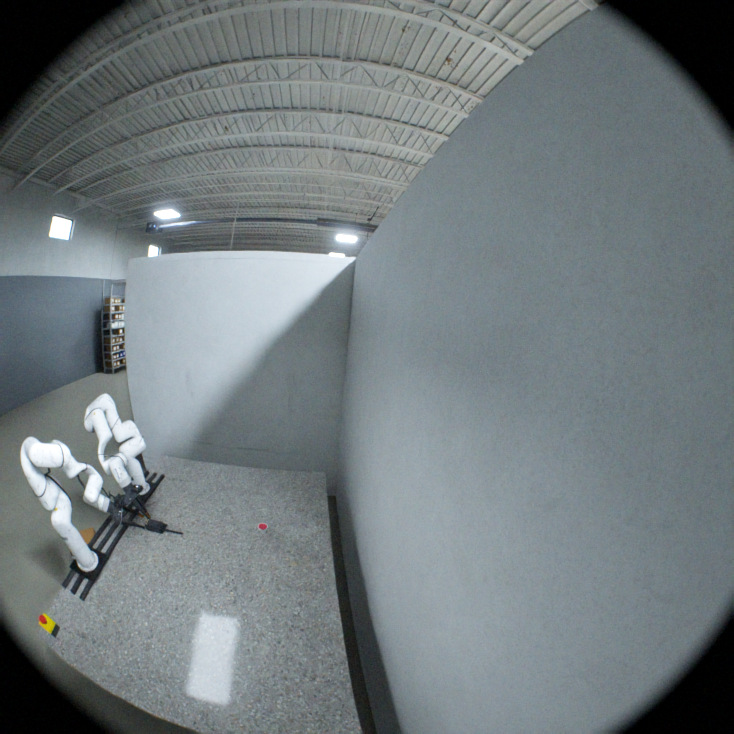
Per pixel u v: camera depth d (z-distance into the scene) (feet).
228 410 7.347
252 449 7.775
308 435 7.976
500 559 0.874
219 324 6.719
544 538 0.679
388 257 3.314
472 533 1.133
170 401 6.919
